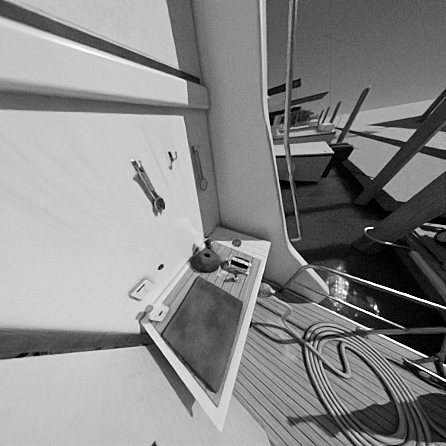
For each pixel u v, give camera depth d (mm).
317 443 696
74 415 246
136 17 314
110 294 448
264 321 1167
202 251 784
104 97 288
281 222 830
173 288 718
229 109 566
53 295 318
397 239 1673
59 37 220
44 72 213
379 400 771
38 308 301
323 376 861
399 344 939
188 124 548
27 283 276
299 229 825
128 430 285
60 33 229
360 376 851
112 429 267
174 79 414
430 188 1294
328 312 1151
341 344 967
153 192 463
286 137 547
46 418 219
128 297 519
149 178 458
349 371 859
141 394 384
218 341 493
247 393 861
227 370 441
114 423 278
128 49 315
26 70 200
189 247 839
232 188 862
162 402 412
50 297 314
